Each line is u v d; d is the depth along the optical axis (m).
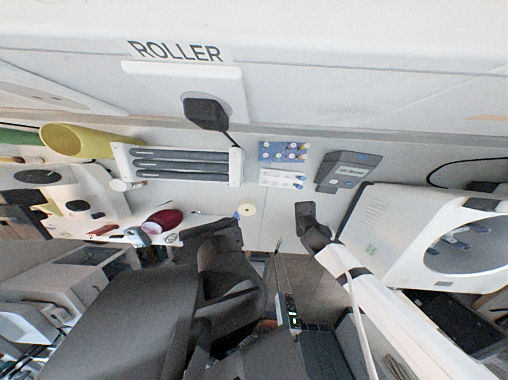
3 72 0.078
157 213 0.324
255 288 0.089
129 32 0.055
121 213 0.355
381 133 0.236
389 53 0.057
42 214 0.260
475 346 0.745
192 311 0.065
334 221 0.384
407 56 0.058
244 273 0.092
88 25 0.054
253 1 0.050
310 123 0.153
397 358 1.520
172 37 0.056
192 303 0.067
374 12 0.050
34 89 0.097
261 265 1.580
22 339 0.715
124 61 0.068
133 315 0.055
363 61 0.062
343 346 1.983
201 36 0.055
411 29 0.052
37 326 0.640
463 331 0.791
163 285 0.069
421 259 0.216
